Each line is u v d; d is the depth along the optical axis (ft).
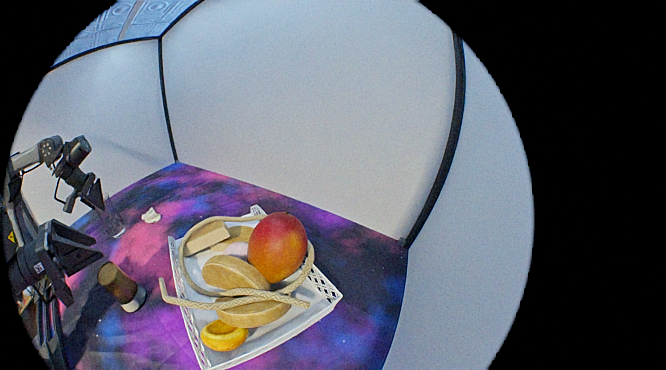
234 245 1.087
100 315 0.745
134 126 2.157
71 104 0.921
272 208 1.760
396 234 1.306
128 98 1.781
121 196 2.221
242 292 0.836
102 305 0.817
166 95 2.279
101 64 0.954
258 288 0.839
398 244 1.275
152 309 0.892
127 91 1.689
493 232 0.218
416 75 0.544
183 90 1.962
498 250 0.173
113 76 1.298
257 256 0.848
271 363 0.687
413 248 1.103
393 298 0.901
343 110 1.069
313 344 0.758
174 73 1.843
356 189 1.376
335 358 0.674
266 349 0.737
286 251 0.791
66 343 0.400
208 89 1.703
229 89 1.547
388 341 0.679
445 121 0.585
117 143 2.028
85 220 1.732
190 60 1.534
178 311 0.910
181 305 0.728
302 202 1.835
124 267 1.144
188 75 1.726
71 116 1.036
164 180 2.510
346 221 1.567
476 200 0.363
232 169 2.280
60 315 0.558
